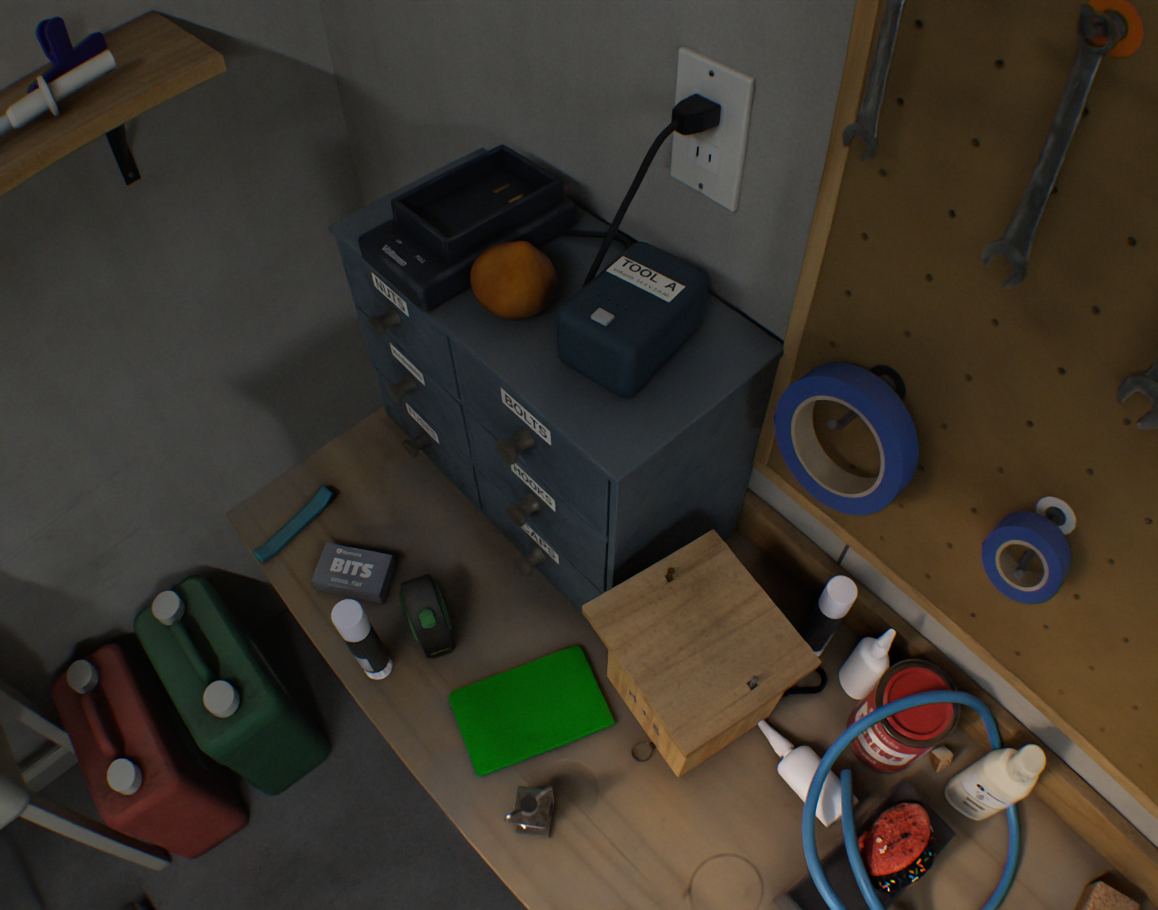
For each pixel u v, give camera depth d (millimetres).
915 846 576
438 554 857
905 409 519
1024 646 575
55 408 1029
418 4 773
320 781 1515
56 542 1165
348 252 742
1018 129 360
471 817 690
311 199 1149
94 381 1057
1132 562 444
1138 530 428
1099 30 258
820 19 441
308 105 1038
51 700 1350
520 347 633
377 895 1377
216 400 1257
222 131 969
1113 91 302
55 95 613
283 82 985
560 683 759
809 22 449
